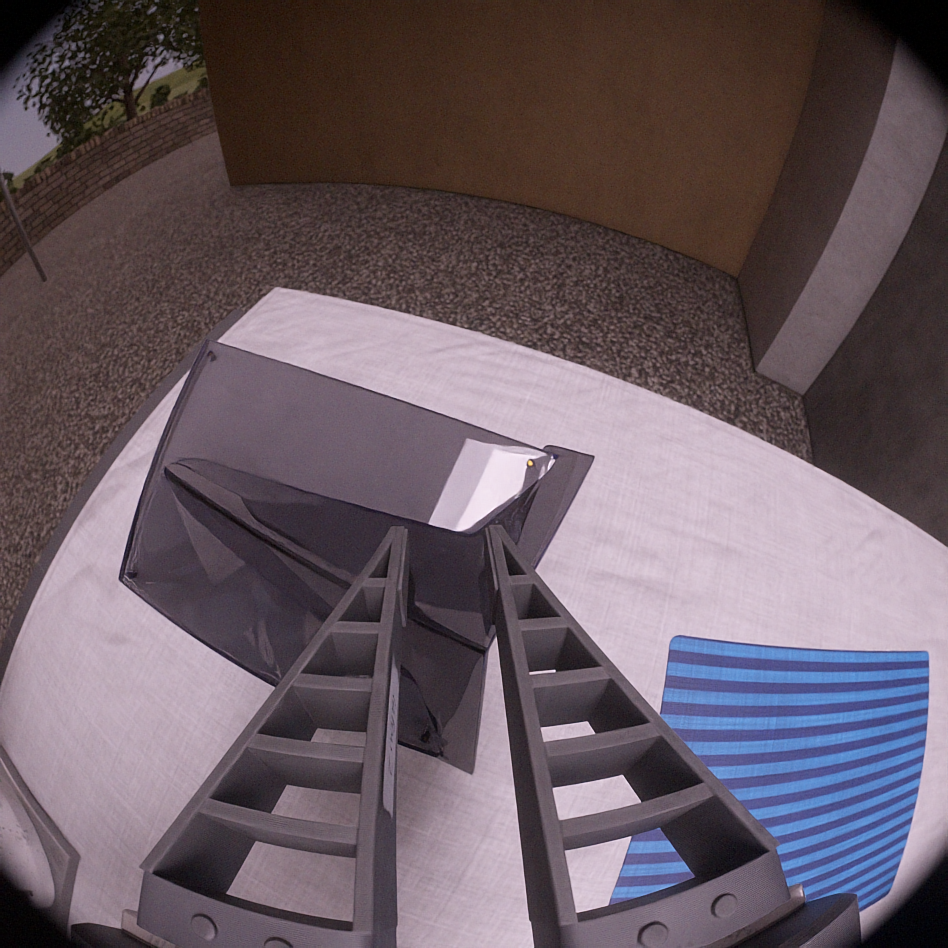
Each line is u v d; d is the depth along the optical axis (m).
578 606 0.263
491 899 0.153
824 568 0.273
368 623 0.087
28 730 0.155
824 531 0.293
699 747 0.205
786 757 0.189
